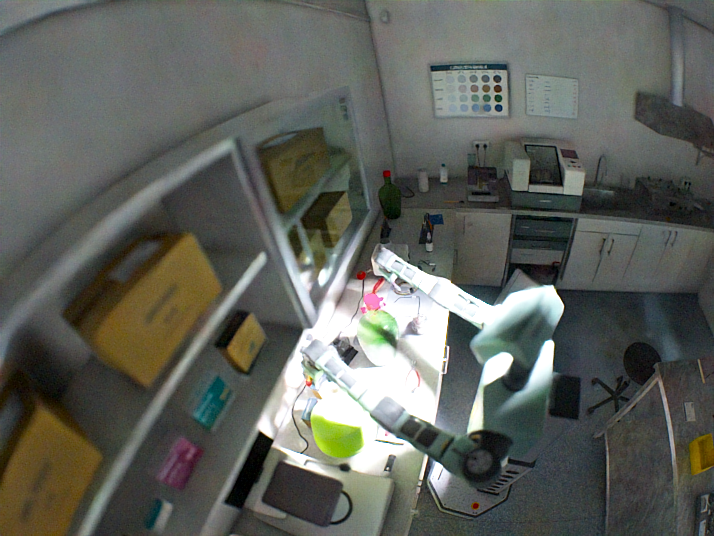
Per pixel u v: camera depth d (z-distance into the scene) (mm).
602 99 1710
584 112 1862
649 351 1194
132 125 516
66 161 378
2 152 234
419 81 2259
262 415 565
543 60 1751
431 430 712
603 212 1841
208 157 415
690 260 1599
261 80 936
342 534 686
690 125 1116
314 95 773
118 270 408
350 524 712
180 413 579
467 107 2258
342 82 1609
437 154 2644
